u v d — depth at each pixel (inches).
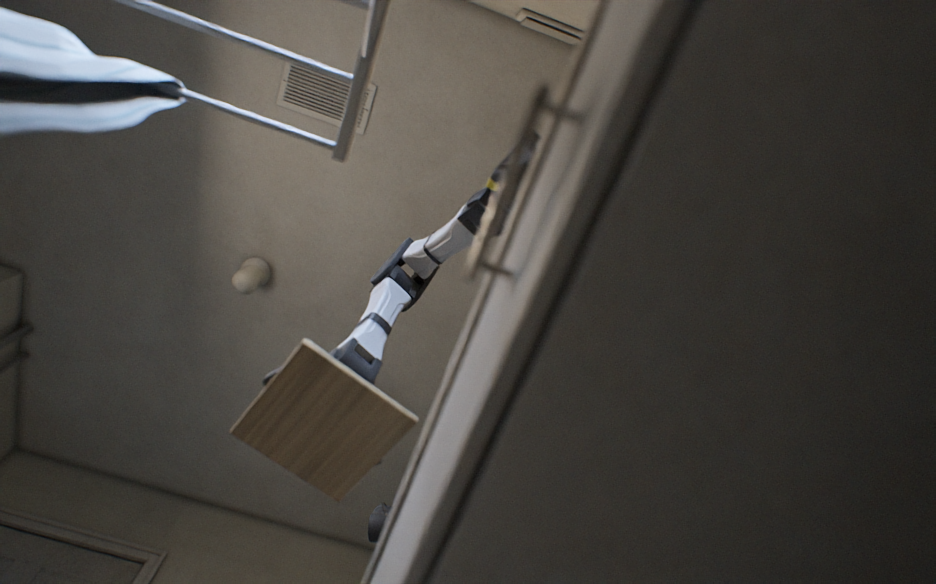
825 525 16.45
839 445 15.34
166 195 81.44
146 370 93.07
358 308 87.47
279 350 90.79
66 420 97.56
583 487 16.15
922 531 16.44
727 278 13.56
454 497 16.90
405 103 75.57
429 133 76.99
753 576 17.31
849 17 11.31
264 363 91.82
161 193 81.35
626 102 12.44
